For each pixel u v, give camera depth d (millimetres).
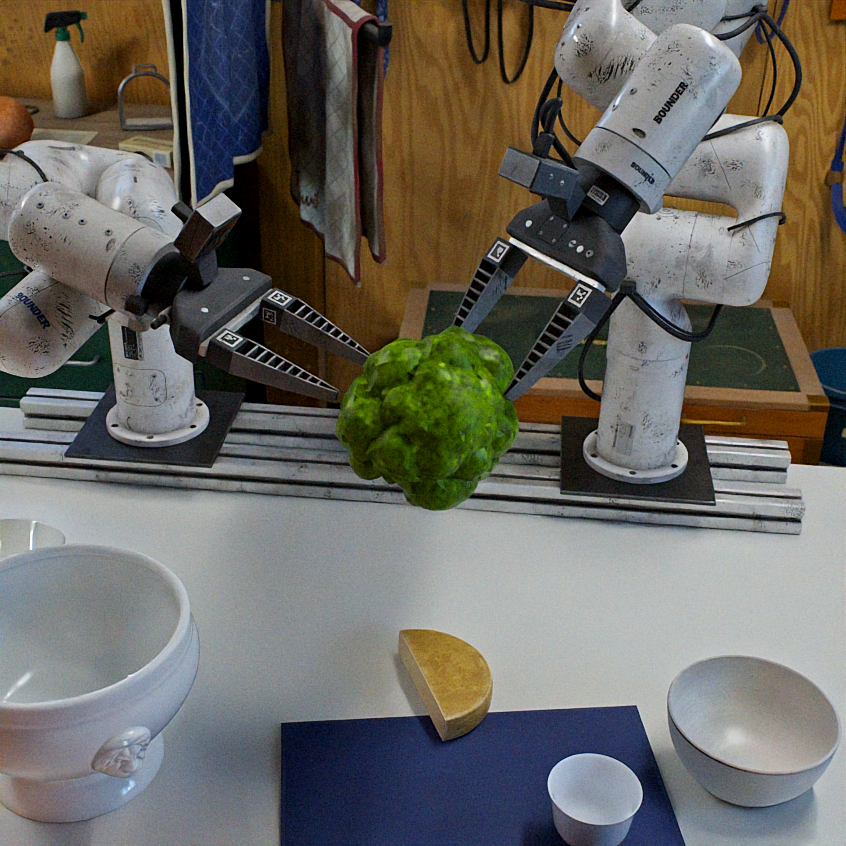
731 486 1492
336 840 1067
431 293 2991
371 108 2334
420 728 1183
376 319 3306
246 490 1526
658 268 1359
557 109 936
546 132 941
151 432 1532
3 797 1095
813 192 3042
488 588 1376
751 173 1331
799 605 1364
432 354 960
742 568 1420
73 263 1026
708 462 1526
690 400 2584
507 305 2943
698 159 1344
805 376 2670
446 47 2941
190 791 1115
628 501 1479
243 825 1083
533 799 1111
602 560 1426
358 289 3268
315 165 2644
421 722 1190
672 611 1350
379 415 953
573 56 1024
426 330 2817
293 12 2599
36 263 1045
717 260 1339
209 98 2346
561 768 1071
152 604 1173
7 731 982
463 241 3178
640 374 1427
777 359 2733
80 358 2745
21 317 1055
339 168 2458
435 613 1337
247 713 1200
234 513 1490
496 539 1457
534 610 1345
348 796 1109
